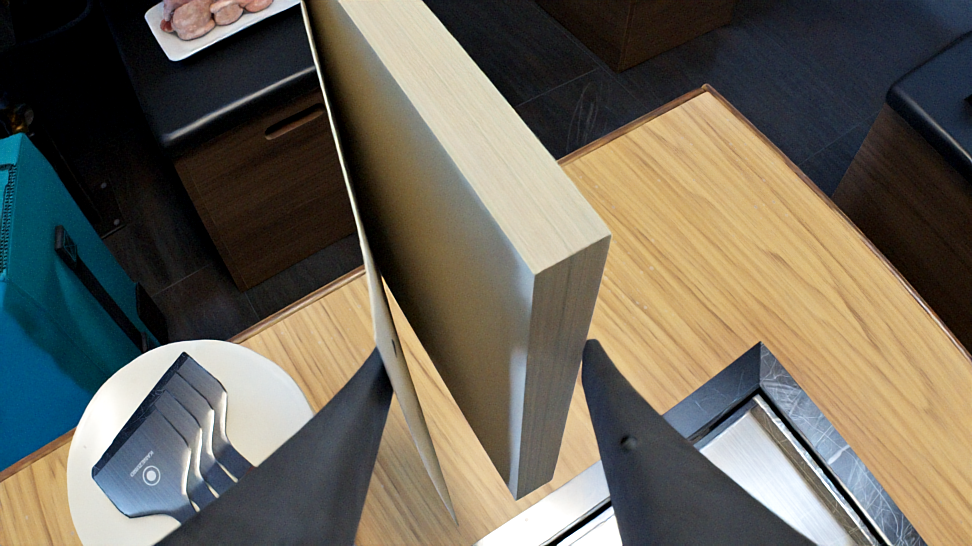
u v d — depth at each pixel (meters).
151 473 0.372
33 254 0.739
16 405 0.855
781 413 0.436
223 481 0.370
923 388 0.444
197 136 0.945
